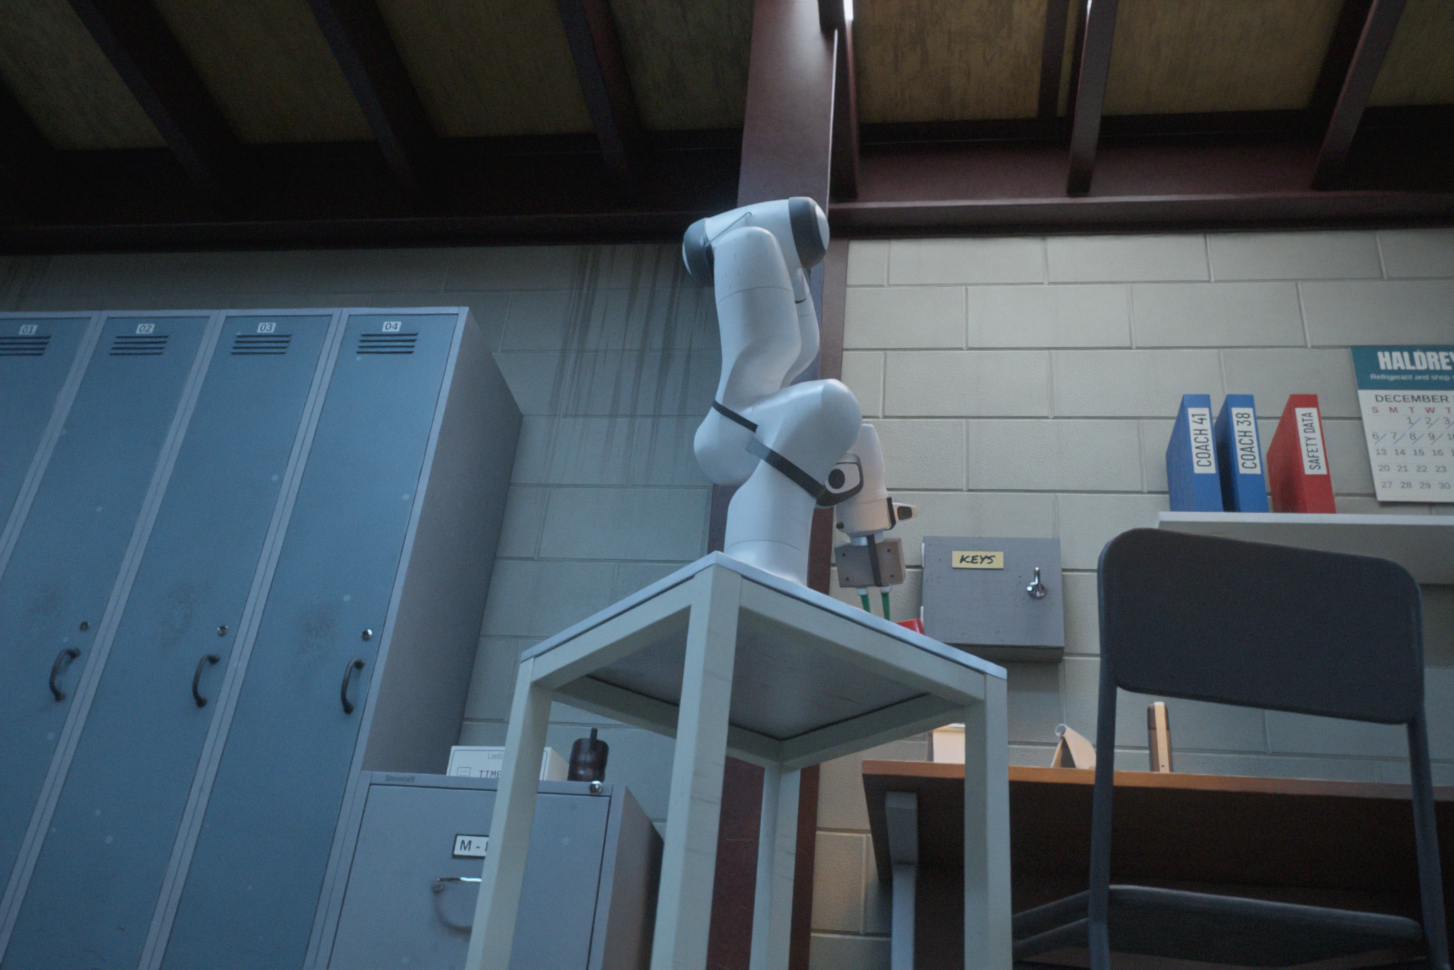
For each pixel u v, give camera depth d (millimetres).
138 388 2953
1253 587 1524
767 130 2931
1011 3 3183
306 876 2323
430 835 2164
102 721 2536
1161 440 3054
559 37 3405
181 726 2507
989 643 2761
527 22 3371
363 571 2628
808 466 1702
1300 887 2370
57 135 3910
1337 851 2152
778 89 2975
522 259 3611
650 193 3649
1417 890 2319
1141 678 1475
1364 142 3398
